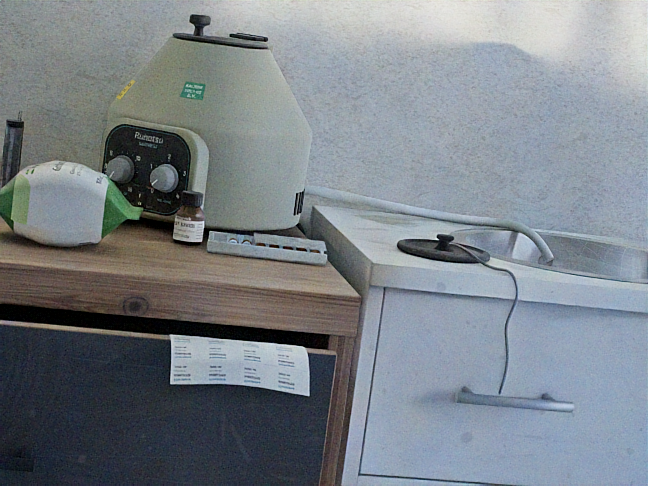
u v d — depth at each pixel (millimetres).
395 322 1840
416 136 2229
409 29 2202
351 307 1693
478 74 2228
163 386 1611
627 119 2275
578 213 2286
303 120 2008
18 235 1785
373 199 2174
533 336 1870
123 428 1612
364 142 2218
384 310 1835
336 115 2205
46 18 2119
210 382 1569
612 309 1854
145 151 1923
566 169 2272
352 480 1864
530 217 2275
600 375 1892
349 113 2208
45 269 1633
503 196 2264
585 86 2256
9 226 1731
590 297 1846
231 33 2069
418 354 1851
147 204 1928
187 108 1918
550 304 1867
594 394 1895
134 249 1794
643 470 1922
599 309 1878
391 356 1846
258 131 1926
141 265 1705
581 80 2254
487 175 2255
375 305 1833
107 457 1614
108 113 2001
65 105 2143
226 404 1625
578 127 2265
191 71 1942
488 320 1858
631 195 2295
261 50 1986
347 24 2186
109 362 1598
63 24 2124
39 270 1633
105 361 1597
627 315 1885
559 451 1900
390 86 2211
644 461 1920
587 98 2260
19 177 1722
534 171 2265
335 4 2179
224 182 1922
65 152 2153
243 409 1629
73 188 1721
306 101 2195
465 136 2240
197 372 1572
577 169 2275
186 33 2031
